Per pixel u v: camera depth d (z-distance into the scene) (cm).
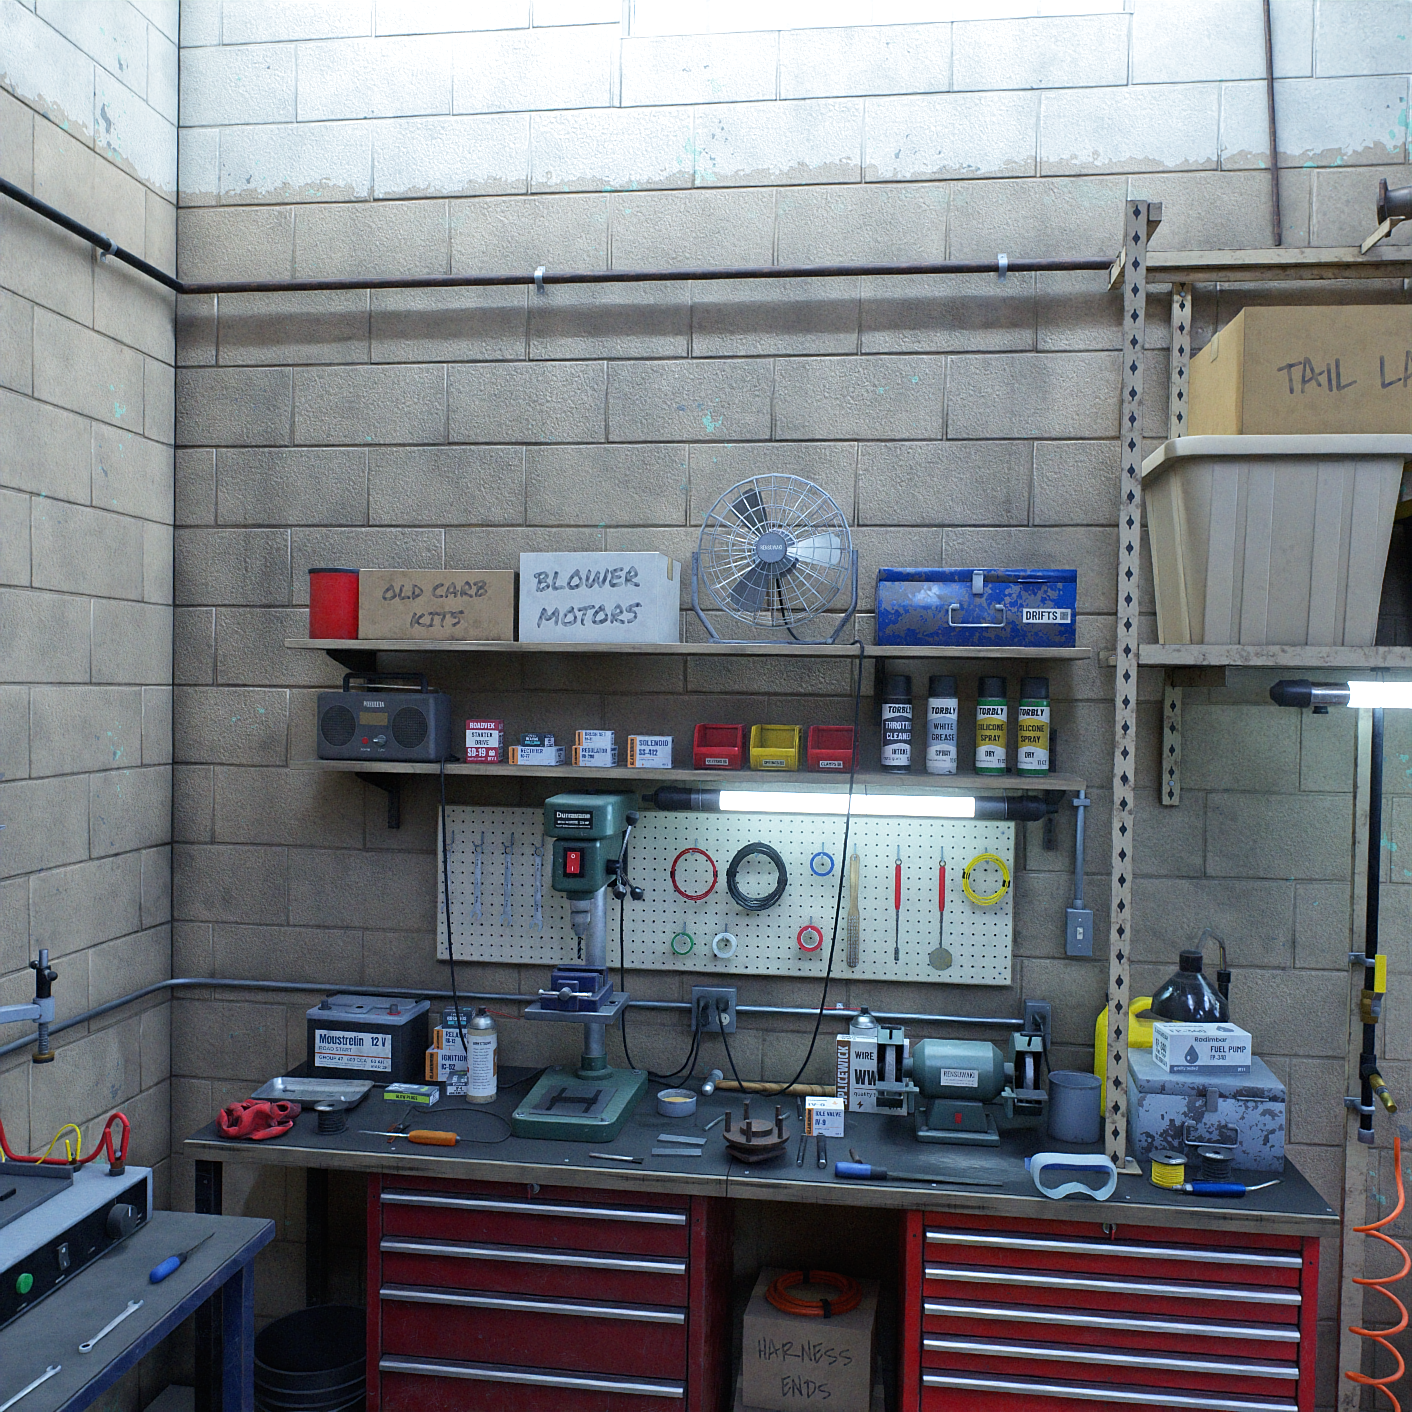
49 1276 194.7
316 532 311.1
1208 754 284.6
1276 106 279.8
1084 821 288.4
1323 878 281.8
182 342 314.7
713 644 268.8
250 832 315.0
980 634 265.2
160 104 306.0
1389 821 280.0
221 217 312.8
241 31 311.1
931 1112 259.3
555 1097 268.2
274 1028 315.2
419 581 278.1
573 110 300.9
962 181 289.4
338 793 311.7
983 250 288.8
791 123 293.9
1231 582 241.9
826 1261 298.2
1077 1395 232.1
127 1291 197.6
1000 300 288.5
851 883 289.2
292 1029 314.5
